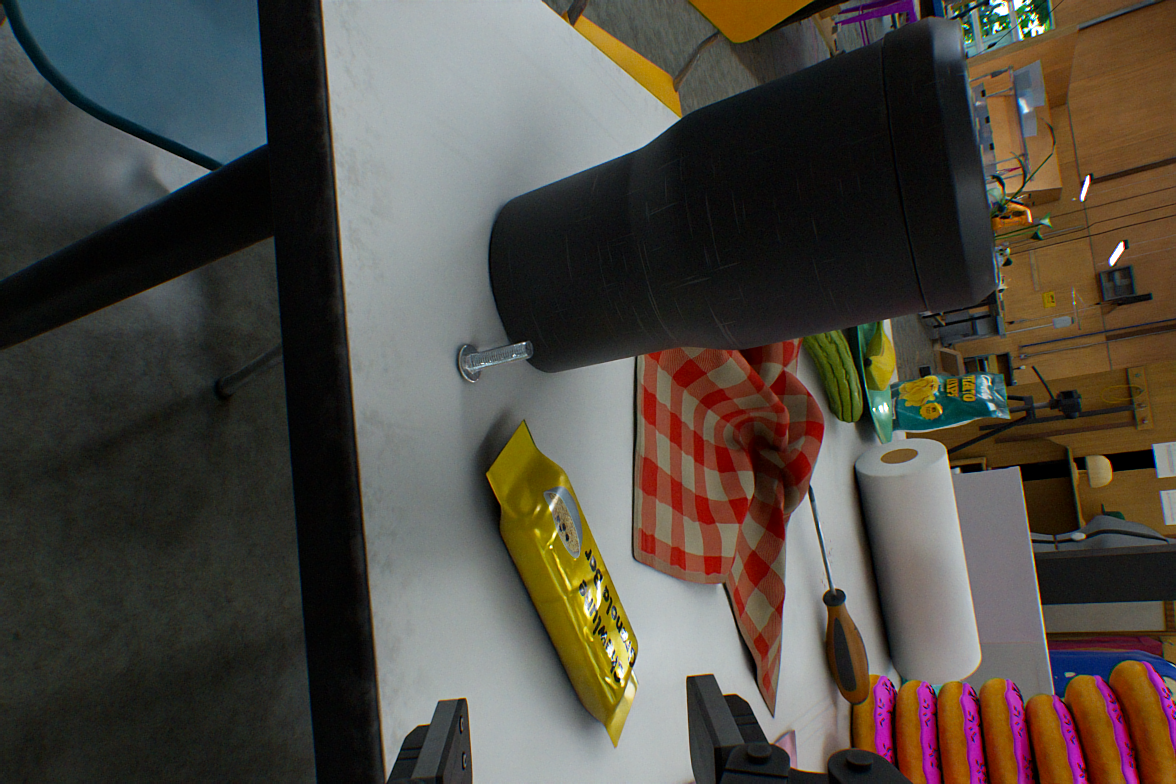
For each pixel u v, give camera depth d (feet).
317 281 0.752
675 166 0.824
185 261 1.222
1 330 1.486
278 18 0.789
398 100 0.854
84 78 1.468
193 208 1.148
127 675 2.735
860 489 2.796
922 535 2.654
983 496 6.379
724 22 3.925
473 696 0.830
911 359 25.964
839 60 0.782
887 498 2.671
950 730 2.125
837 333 2.317
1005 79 39.753
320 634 0.741
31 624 2.498
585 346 0.954
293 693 3.322
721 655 1.463
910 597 2.722
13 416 2.533
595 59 1.327
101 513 2.732
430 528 0.807
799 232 0.759
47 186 2.722
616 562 1.151
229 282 3.322
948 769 2.105
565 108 1.204
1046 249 44.607
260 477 3.327
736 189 0.781
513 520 0.872
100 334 2.813
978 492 6.425
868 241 0.738
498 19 1.064
